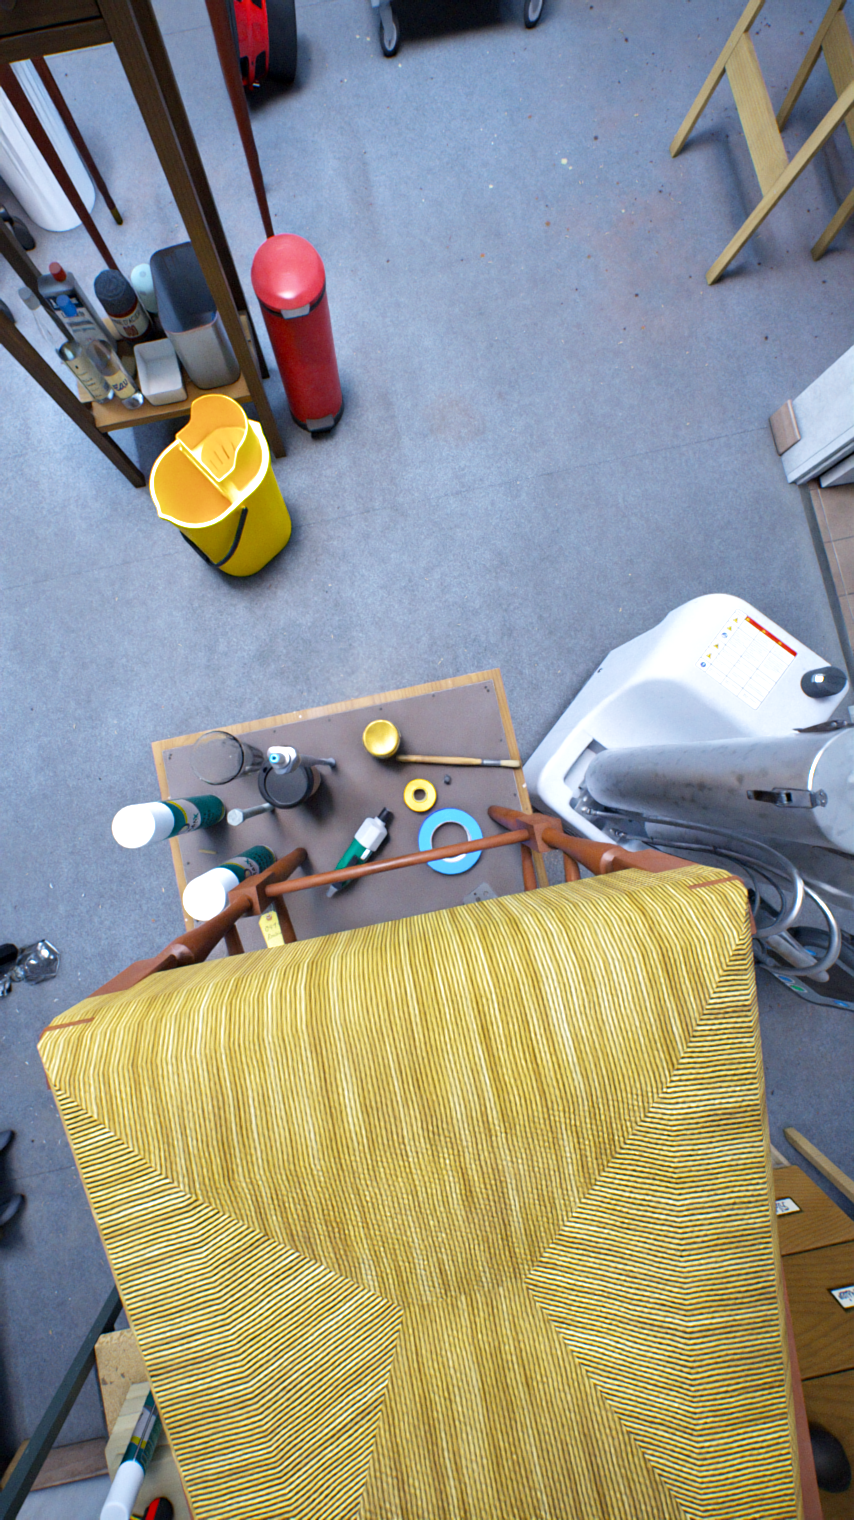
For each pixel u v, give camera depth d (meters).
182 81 1.181
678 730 0.813
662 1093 0.167
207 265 0.695
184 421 1.134
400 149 1.169
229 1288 0.164
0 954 1.026
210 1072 0.170
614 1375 0.167
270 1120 0.167
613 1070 0.167
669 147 1.166
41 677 1.102
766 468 1.123
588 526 1.117
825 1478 0.563
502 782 0.627
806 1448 0.180
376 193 1.163
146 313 0.910
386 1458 0.166
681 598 1.107
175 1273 0.164
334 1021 0.171
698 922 0.176
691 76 1.177
